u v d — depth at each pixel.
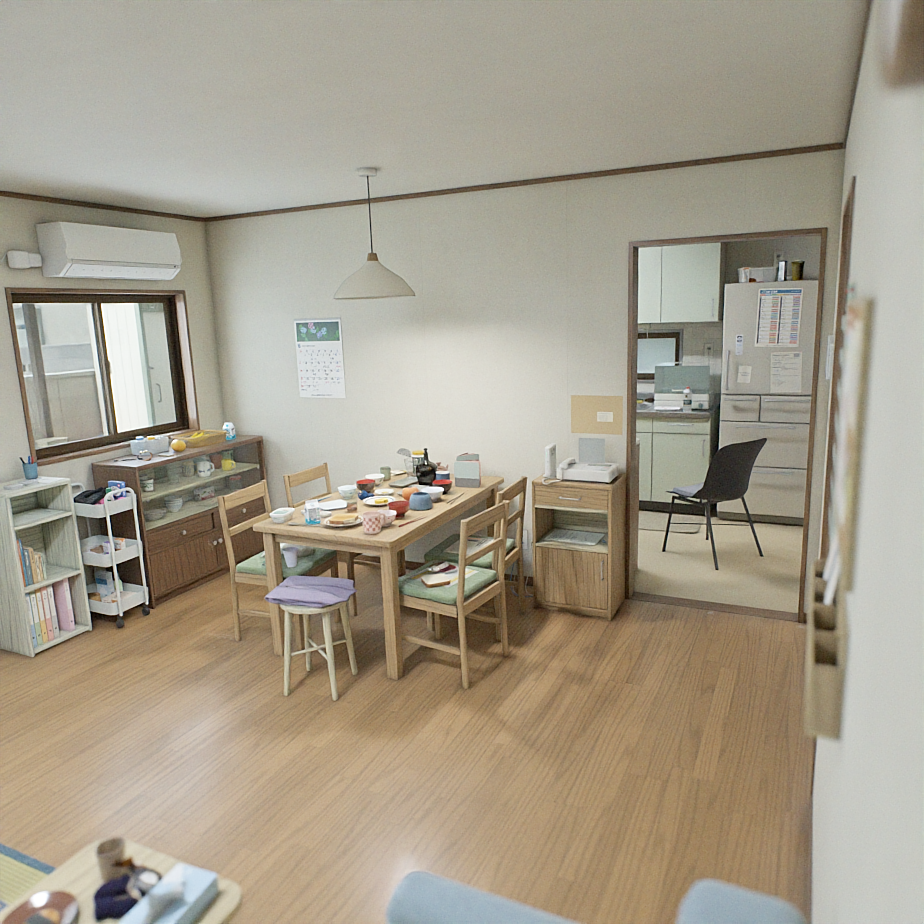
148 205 4.471
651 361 6.516
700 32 1.957
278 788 2.674
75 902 1.679
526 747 2.870
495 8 1.754
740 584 4.455
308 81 2.244
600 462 4.079
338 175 3.743
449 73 2.217
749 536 5.365
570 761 2.771
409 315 4.552
